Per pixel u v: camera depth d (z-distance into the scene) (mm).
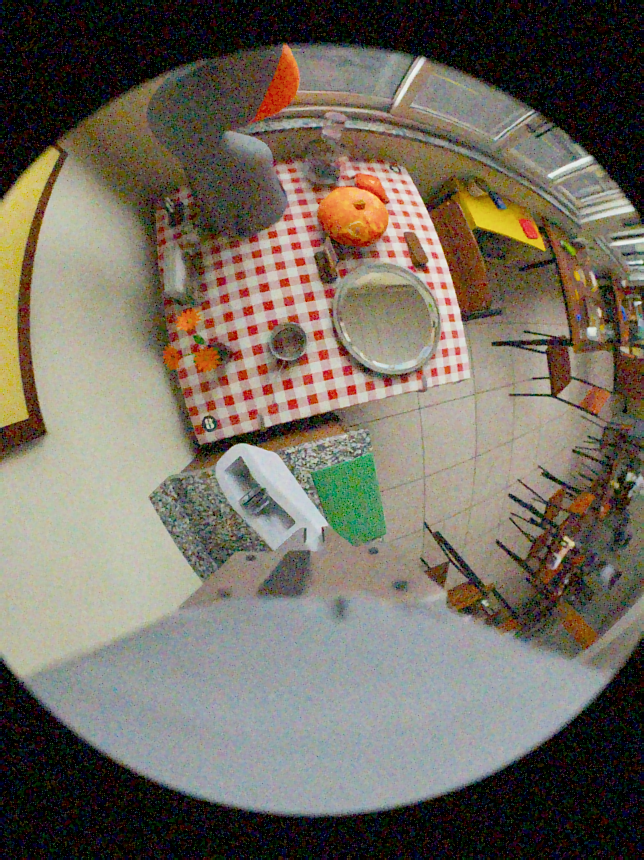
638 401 1597
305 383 547
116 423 324
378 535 532
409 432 1437
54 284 152
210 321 481
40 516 127
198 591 71
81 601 133
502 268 1191
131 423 370
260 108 93
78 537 177
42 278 123
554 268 1110
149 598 259
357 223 373
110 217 235
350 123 239
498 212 478
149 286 465
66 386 208
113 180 181
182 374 504
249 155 207
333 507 492
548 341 840
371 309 515
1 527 64
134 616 206
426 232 465
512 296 1262
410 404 1389
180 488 444
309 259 467
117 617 174
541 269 1202
